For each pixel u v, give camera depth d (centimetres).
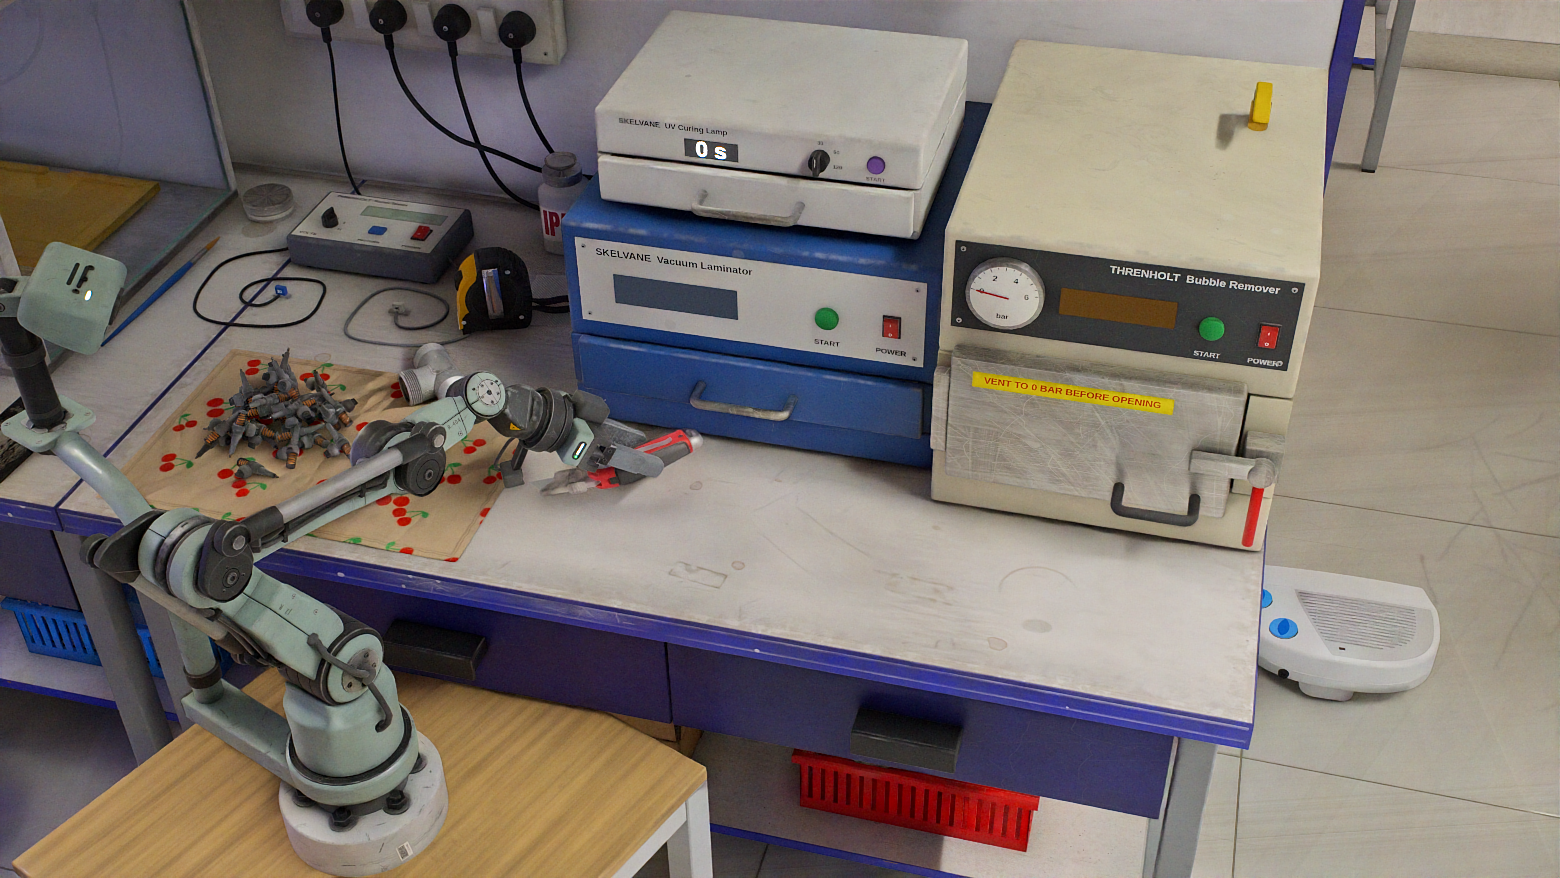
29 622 231.5
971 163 148.8
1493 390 306.2
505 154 194.5
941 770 150.8
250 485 162.0
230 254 195.7
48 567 172.7
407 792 151.2
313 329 183.2
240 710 153.4
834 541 154.7
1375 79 373.4
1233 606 147.2
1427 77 405.5
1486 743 240.2
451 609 160.4
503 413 147.1
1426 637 240.9
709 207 149.3
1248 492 148.0
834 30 163.7
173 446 167.0
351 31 192.9
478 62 194.9
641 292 157.8
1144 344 141.6
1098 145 150.9
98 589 172.4
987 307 142.4
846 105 151.2
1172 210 141.8
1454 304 328.4
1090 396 143.6
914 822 208.2
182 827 154.2
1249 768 236.9
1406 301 329.5
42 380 148.9
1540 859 224.3
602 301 159.8
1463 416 300.2
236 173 210.9
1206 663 141.9
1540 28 396.8
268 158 211.4
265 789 157.6
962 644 144.0
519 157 201.3
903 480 161.5
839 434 162.0
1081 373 142.6
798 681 153.7
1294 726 243.1
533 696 164.9
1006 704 142.4
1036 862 204.8
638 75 156.5
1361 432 297.0
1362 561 270.6
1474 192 362.2
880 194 147.4
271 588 132.4
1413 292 332.0
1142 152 149.8
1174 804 150.0
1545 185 364.0
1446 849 225.6
